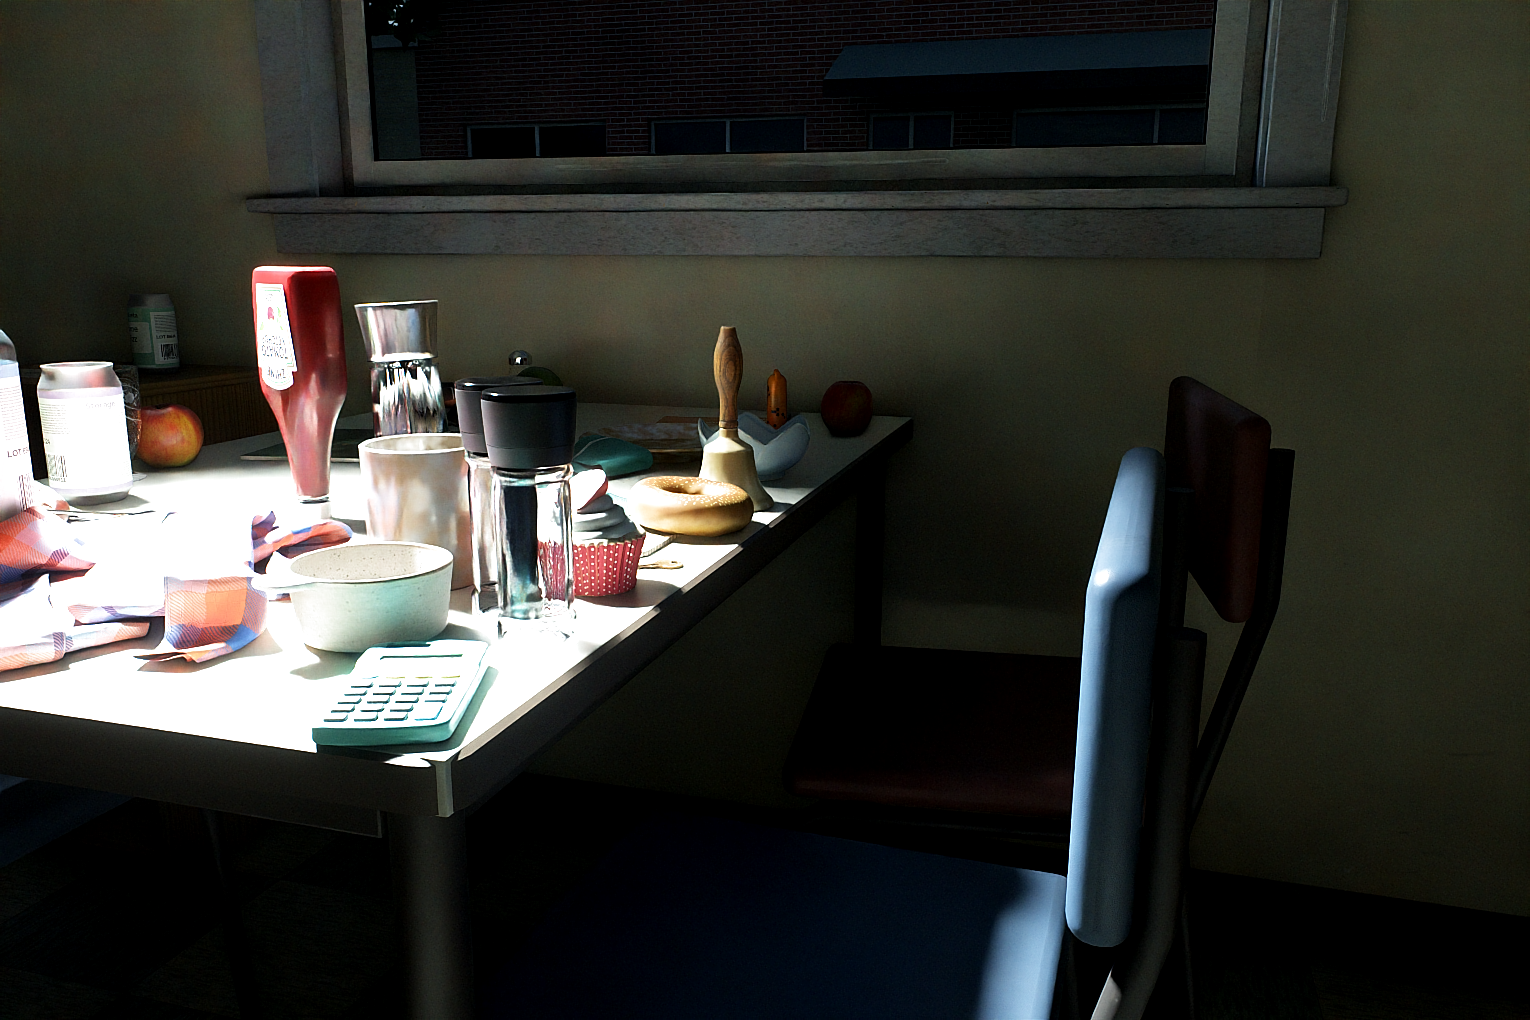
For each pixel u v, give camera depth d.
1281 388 1.517
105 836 1.846
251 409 1.889
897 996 0.789
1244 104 1.516
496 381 0.683
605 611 0.734
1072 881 0.554
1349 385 1.493
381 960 1.627
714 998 0.785
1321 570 1.549
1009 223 1.558
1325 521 1.535
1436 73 1.395
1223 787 1.647
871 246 1.618
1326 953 1.647
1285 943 1.663
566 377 1.810
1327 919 1.640
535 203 1.705
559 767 1.964
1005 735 1.220
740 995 0.789
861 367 1.672
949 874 0.945
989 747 1.190
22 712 0.581
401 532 0.756
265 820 1.988
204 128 1.905
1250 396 1.529
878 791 1.138
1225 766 1.640
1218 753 1.075
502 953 1.645
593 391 1.801
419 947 0.586
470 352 1.849
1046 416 1.611
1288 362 1.508
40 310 2.081
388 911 1.748
